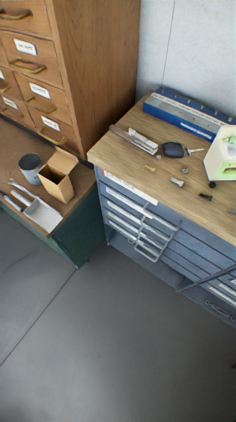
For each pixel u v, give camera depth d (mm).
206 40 521
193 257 742
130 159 591
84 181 812
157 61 655
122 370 1112
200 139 621
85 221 966
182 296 1293
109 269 1383
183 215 544
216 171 515
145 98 715
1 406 1003
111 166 581
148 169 573
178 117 618
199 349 1148
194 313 1244
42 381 1085
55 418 988
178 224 599
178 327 1211
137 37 605
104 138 630
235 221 496
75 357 1148
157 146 575
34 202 741
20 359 1139
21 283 1350
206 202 522
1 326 1225
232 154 468
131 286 1331
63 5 357
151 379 1085
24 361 1135
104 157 596
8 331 1212
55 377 1097
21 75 573
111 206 849
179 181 539
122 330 1213
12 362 1130
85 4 394
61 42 406
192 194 533
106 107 679
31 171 730
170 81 683
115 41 537
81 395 1052
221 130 472
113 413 1005
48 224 729
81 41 446
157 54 636
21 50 485
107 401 1036
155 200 604
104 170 654
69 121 611
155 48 624
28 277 1368
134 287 1327
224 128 466
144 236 791
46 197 782
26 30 425
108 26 484
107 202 842
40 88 565
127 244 1373
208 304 1180
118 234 1406
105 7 440
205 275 800
